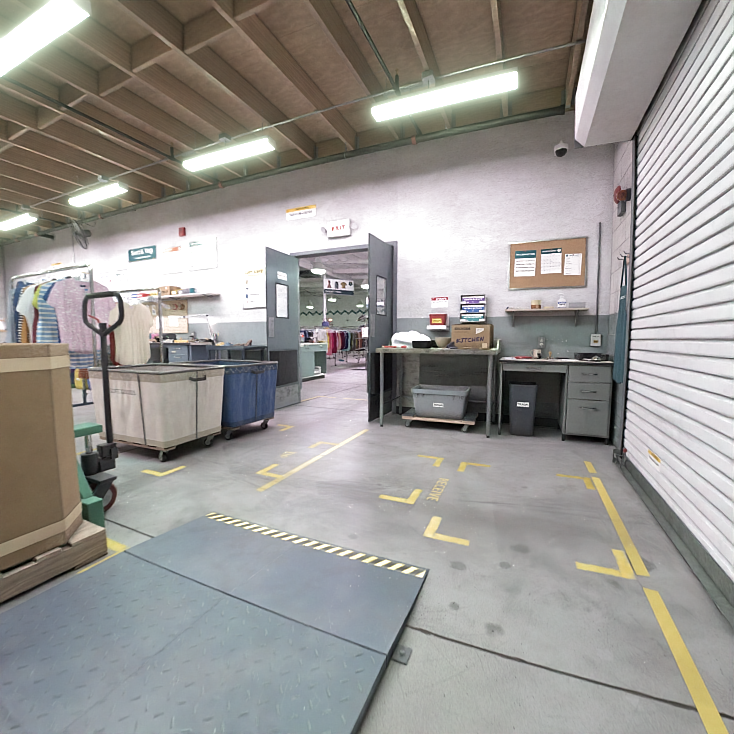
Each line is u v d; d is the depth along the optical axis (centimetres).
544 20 277.5
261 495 217.6
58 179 550.8
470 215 405.8
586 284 364.7
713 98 143.9
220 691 88.7
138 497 211.4
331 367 1198.0
